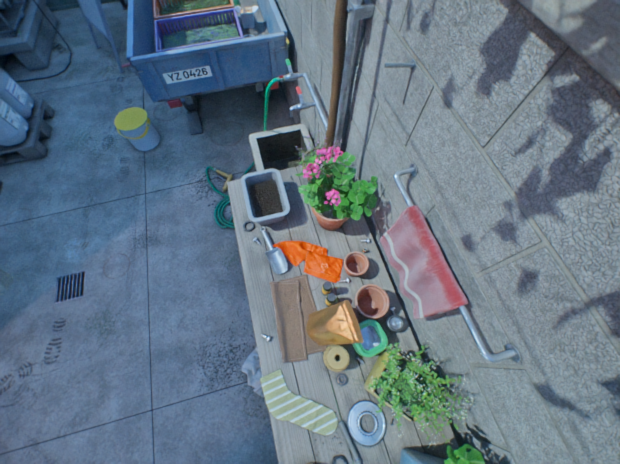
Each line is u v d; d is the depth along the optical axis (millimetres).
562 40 351
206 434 1504
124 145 2397
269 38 1669
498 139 481
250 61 1785
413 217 695
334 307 867
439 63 574
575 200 383
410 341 968
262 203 1201
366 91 939
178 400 1574
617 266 352
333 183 973
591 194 362
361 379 917
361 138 1086
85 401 1570
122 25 3191
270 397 892
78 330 1737
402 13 652
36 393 1586
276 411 876
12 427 1514
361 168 1163
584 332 414
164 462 1450
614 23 284
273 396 894
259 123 2506
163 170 2279
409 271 801
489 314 612
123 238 2013
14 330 1736
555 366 477
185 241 2003
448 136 603
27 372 1632
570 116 364
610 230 351
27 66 2798
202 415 1542
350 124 1163
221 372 1635
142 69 1650
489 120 489
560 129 380
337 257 1103
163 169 2283
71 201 2151
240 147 2384
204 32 1906
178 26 1896
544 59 377
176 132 2461
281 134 1939
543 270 457
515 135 448
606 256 362
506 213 503
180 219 2081
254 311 1013
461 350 755
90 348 1692
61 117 2547
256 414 1545
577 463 482
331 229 1131
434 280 661
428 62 605
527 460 602
